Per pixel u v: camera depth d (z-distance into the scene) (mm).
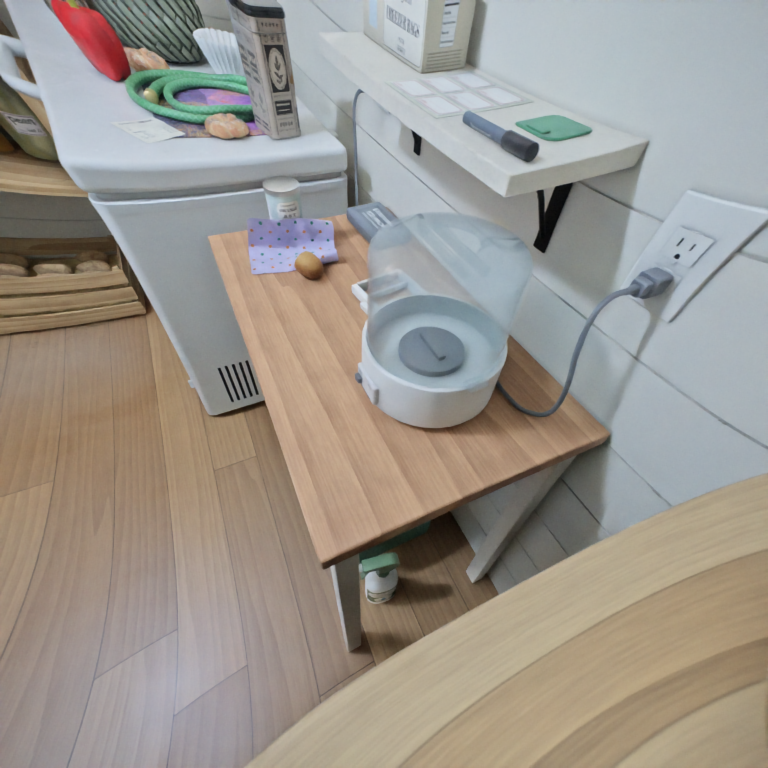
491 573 1135
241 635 1044
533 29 543
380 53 671
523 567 956
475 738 254
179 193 924
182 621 1063
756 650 300
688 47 420
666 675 283
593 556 324
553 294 613
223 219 987
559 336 626
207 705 971
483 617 291
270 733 944
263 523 1230
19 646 1062
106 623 1069
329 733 252
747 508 361
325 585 1123
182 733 952
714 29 408
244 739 941
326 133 1044
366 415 590
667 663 287
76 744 964
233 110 1013
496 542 921
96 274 1648
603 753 259
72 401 1508
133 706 980
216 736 945
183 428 1446
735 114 399
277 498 1284
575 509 719
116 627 1062
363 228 911
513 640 284
